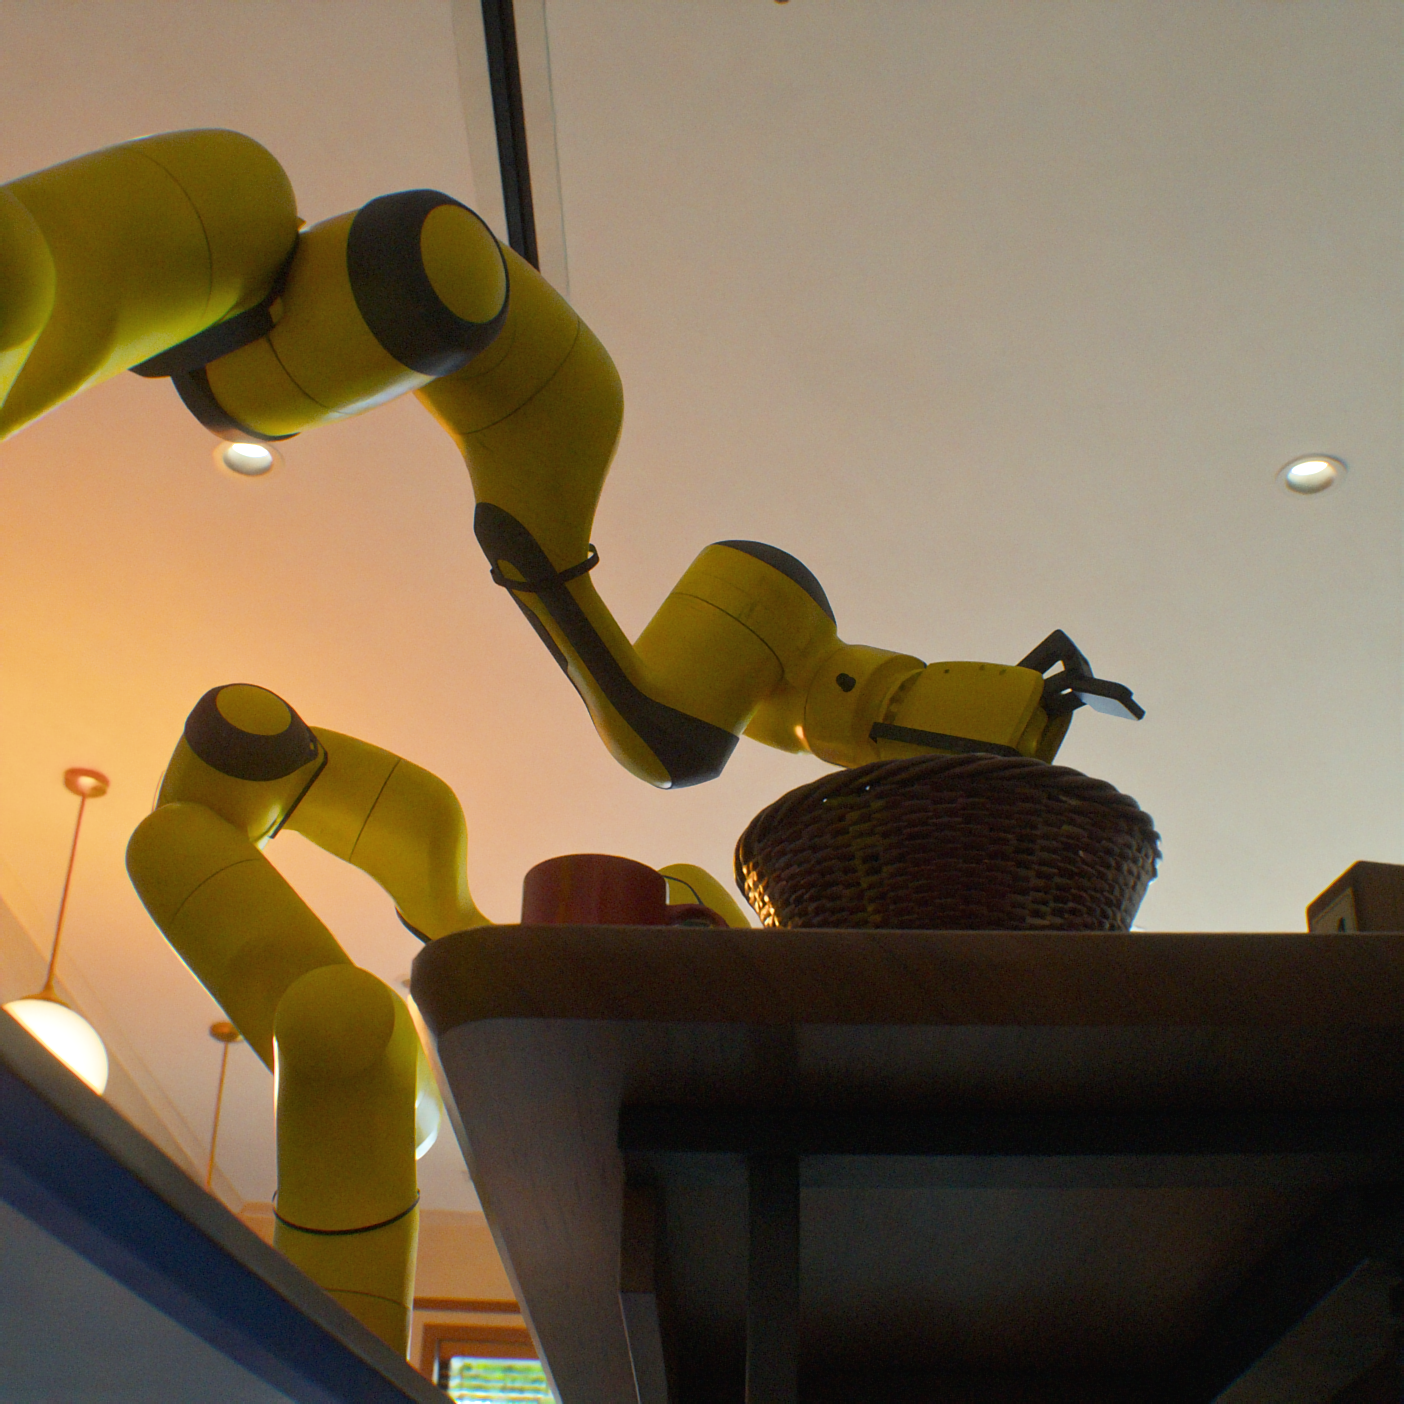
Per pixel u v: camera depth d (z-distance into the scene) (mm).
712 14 2713
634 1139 995
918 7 2691
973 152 2925
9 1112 582
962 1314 1368
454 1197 7412
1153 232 3054
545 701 4307
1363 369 3308
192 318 980
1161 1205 1143
